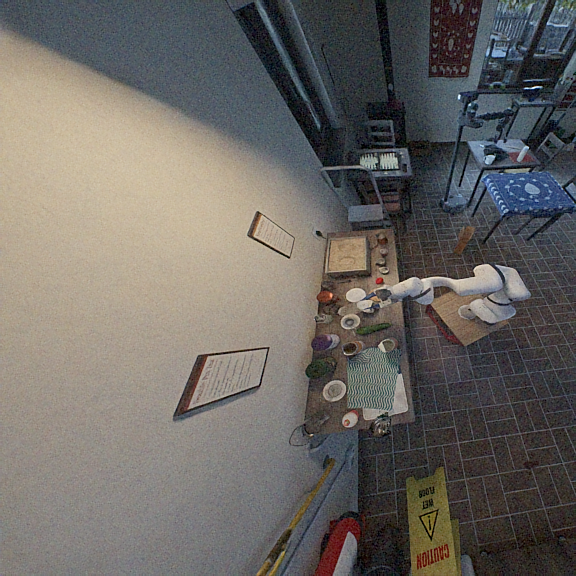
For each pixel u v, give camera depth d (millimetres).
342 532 811
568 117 3316
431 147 3285
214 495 457
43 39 314
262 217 733
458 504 1258
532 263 2257
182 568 385
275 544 557
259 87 845
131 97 413
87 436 301
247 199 686
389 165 2034
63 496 275
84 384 305
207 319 498
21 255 270
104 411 320
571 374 1664
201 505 429
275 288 761
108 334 336
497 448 1405
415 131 3285
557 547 1096
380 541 1105
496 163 2060
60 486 274
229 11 733
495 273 621
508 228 2538
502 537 1190
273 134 896
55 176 307
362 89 2650
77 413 295
